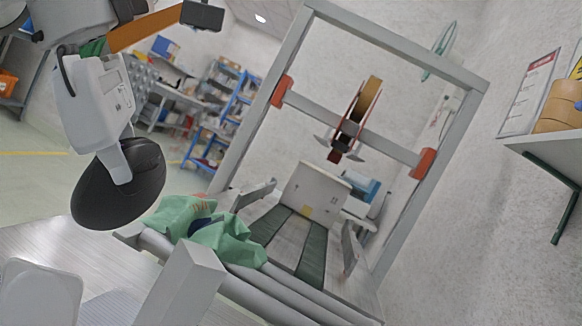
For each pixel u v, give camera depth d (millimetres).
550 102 704
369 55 3112
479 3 2982
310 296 893
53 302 267
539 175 985
